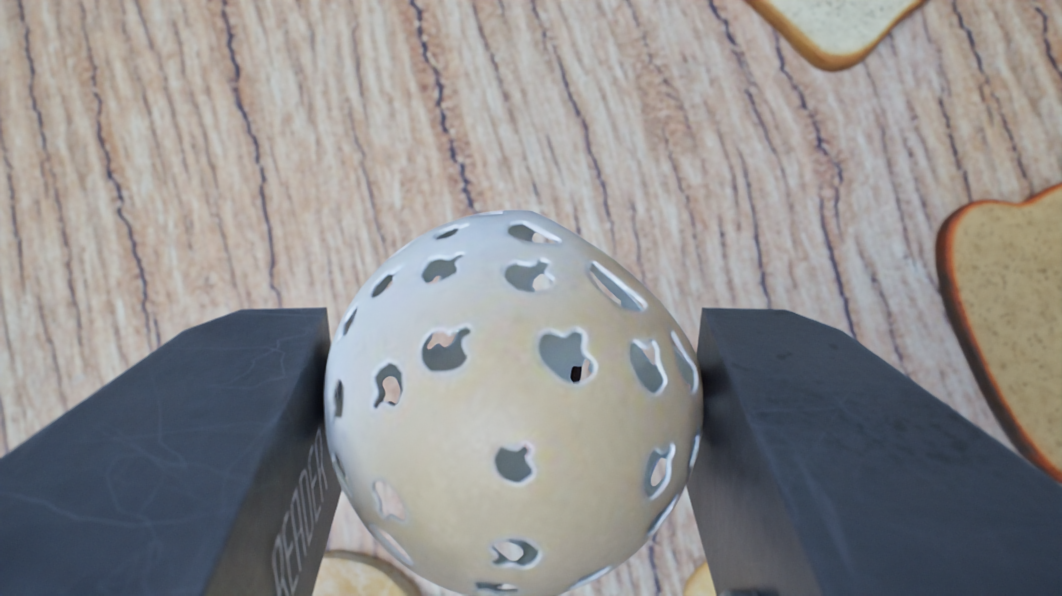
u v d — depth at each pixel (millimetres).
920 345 318
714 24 342
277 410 78
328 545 334
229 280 352
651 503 77
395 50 357
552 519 71
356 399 77
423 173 348
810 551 62
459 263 79
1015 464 72
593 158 341
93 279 359
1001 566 62
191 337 90
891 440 75
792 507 67
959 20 332
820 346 90
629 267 334
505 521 70
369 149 352
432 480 71
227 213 356
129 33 372
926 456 73
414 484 72
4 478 70
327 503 97
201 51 367
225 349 88
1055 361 301
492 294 75
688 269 331
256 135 359
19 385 357
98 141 367
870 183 328
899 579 60
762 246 329
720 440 88
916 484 70
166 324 353
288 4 365
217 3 369
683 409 80
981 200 310
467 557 73
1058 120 323
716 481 90
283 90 360
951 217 313
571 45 348
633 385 74
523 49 350
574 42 348
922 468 72
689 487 104
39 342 358
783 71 337
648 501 76
